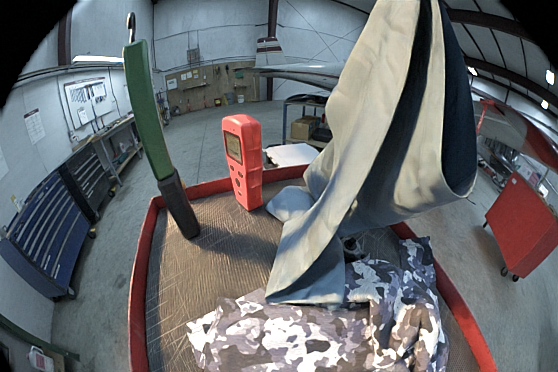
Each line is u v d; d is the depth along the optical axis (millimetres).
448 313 181
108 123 1833
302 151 785
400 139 108
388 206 111
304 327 157
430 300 157
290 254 195
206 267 232
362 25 4464
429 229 1527
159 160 158
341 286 169
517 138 408
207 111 5573
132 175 2149
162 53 3521
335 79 3968
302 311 171
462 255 1290
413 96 83
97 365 476
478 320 803
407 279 203
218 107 6104
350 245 247
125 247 1211
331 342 154
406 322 151
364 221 247
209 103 6284
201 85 5484
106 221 1422
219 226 285
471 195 2278
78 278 877
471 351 129
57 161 753
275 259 228
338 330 155
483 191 2604
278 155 743
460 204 1965
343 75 127
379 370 141
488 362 90
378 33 67
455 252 1319
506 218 1090
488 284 1018
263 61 4425
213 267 233
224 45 4435
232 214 306
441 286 203
